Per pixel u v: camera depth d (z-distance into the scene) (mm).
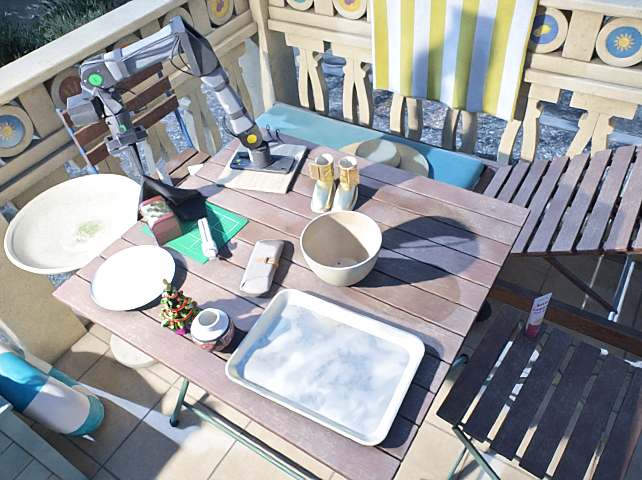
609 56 1723
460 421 1244
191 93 2238
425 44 2005
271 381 1049
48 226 1641
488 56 1904
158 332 1161
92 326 2114
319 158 1397
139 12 1868
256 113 2796
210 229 1378
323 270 1107
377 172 1488
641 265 2089
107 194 1715
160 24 1985
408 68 2105
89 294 1257
